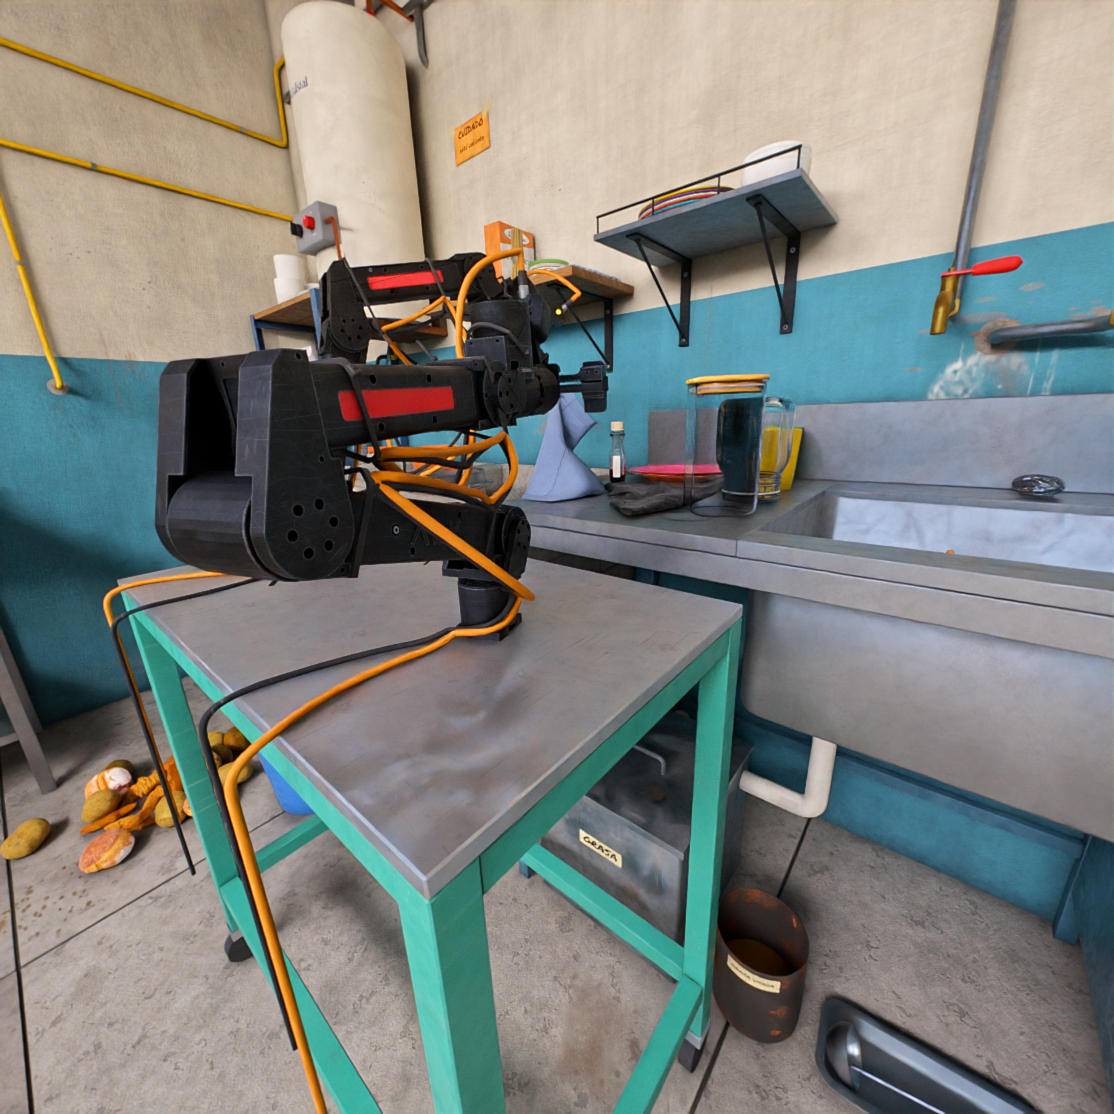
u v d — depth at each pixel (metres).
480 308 0.470
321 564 0.261
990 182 0.796
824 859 1.146
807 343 1.019
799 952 0.859
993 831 1.019
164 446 0.255
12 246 1.527
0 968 0.973
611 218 1.228
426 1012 0.289
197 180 1.863
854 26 0.855
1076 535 0.722
